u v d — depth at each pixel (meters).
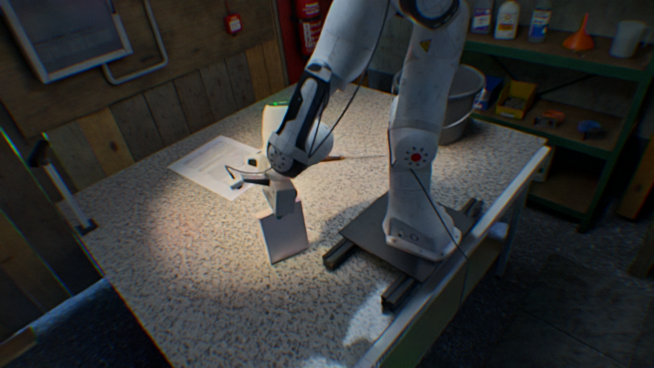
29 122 1.652
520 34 2.090
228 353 0.911
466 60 2.621
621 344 1.647
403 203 1.004
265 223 1.022
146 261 1.179
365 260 1.097
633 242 2.086
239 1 2.174
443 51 0.747
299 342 0.916
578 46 1.831
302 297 1.018
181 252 1.195
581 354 1.634
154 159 1.661
